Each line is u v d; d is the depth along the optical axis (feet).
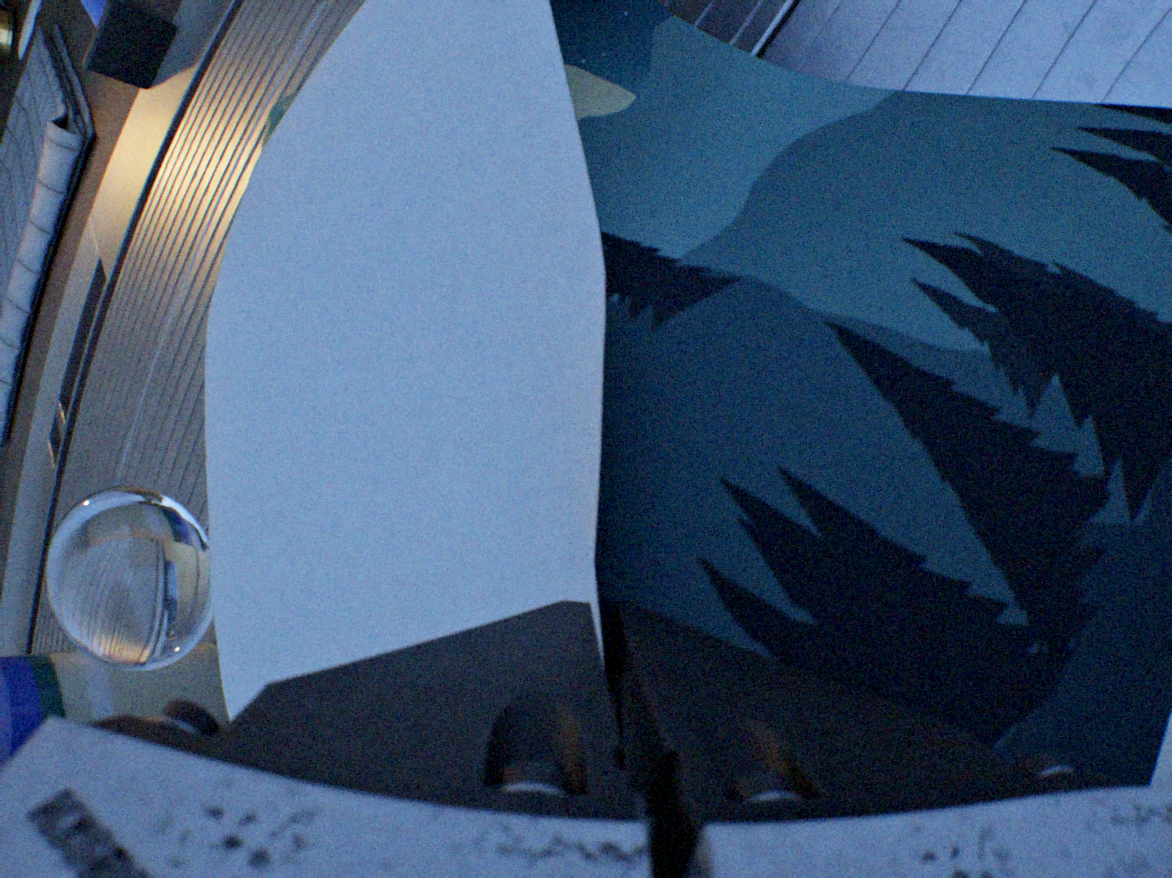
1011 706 0.315
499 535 0.409
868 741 0.197
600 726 0.200
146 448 1.538
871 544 0.343
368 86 0.430
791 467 0.363
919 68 0.610
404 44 0.409
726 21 0.739
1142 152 0.348
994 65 0.564
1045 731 0.312
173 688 1.109
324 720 0.177
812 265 0.411
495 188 0.379
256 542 0.515
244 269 0.519
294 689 0.193
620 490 0.386
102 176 2.074
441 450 0.429
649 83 0.718
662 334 0.403
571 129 0.341
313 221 0.469
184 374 1.426
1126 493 0.309
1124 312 0.323
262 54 1.392
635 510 0.383
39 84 2.771
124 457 1.641
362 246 0.445
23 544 2.407
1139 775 0.327
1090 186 0.357
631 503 0.384
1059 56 0.526
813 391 0.370
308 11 1.294
